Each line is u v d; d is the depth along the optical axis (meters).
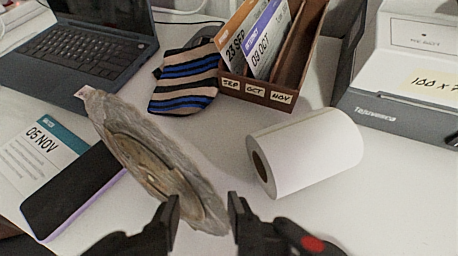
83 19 0.426
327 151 0.176
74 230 0.220
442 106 0.200
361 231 0.204
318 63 0.354
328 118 0.190
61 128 0.300
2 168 0.267
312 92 0.316
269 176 0.181
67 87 0.330
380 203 0.218
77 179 0.240
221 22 0.449
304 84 0.327
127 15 0.374
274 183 0.172
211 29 0.419
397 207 0.215
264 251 0.073
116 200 0.236
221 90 0.316
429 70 0.178
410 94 0.204
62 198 0.228
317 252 0.079
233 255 0.198
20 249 0.368
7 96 0.351
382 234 0.201
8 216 0.232
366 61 0.196
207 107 0.310
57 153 0.275
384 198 0.221
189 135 0.283
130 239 0.094
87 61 0.370
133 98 0.331
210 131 0.284
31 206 0.225
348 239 0.200
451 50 0.174
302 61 0.351
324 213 0.215
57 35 0.430
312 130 0.182
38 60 0.379
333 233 0.204
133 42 0.401
